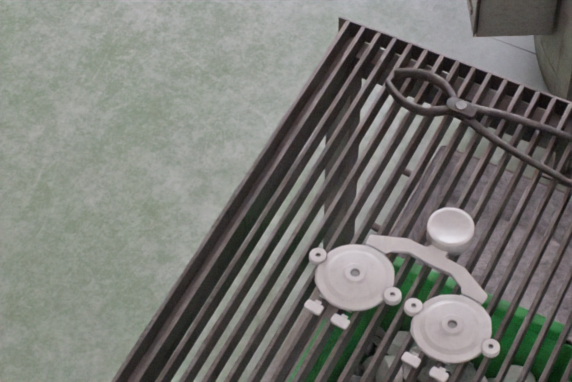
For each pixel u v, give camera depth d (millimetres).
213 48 3268
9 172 3072
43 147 3110
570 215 2907
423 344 1885
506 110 2152
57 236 2979
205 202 3026
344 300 1924
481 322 1903
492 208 2982
